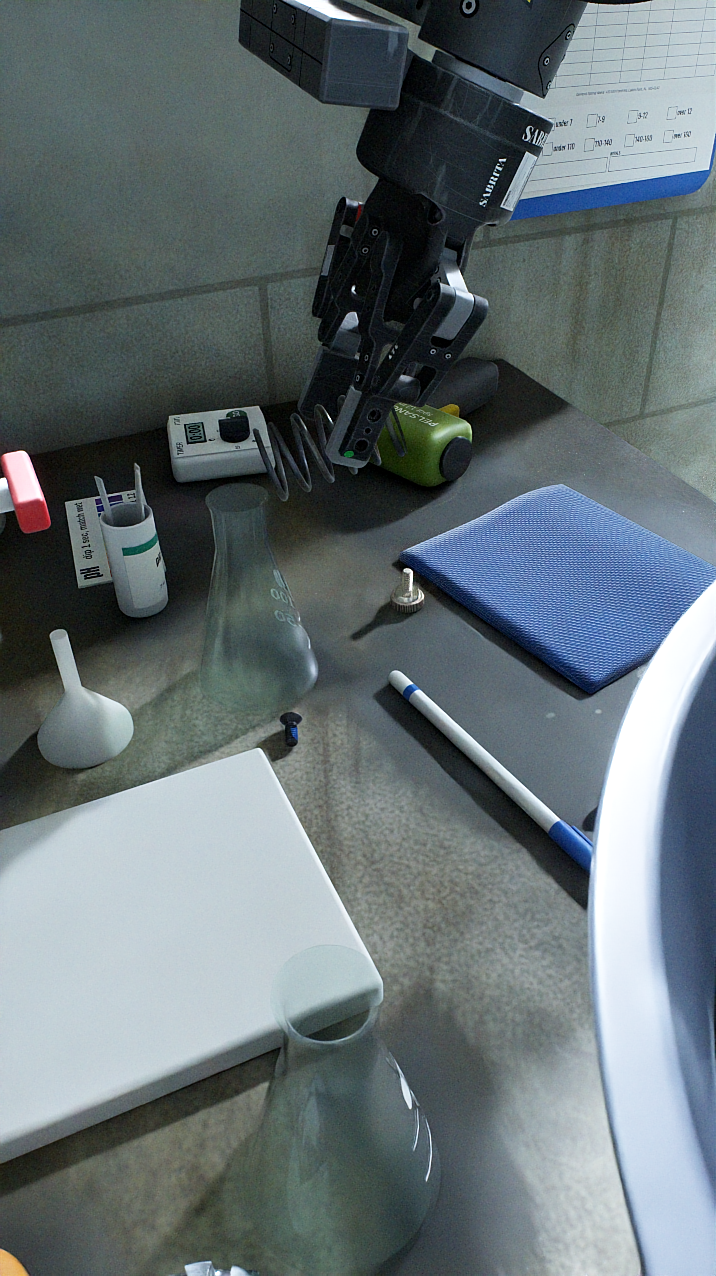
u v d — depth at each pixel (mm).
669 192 818
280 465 503
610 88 740
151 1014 346
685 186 821
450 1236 300
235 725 488
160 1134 327
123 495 672
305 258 739
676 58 748
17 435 725
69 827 416
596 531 607
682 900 146
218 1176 316
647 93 755
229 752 473
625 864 134
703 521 632
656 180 806
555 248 826
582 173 772
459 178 383
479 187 387
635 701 160
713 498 1104
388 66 324
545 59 373
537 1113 330
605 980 120
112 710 477
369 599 571
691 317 934
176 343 735
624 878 132
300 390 803
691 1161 102
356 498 666
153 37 611
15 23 577
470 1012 361
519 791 437
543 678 511
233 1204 309
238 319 745
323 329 473
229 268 719
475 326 396
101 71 610
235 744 477
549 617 544
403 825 434
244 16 398
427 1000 365
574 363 907
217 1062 338
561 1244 298
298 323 768
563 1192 310
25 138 614
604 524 615
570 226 820
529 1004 363
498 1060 346
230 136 665
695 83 767
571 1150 320
